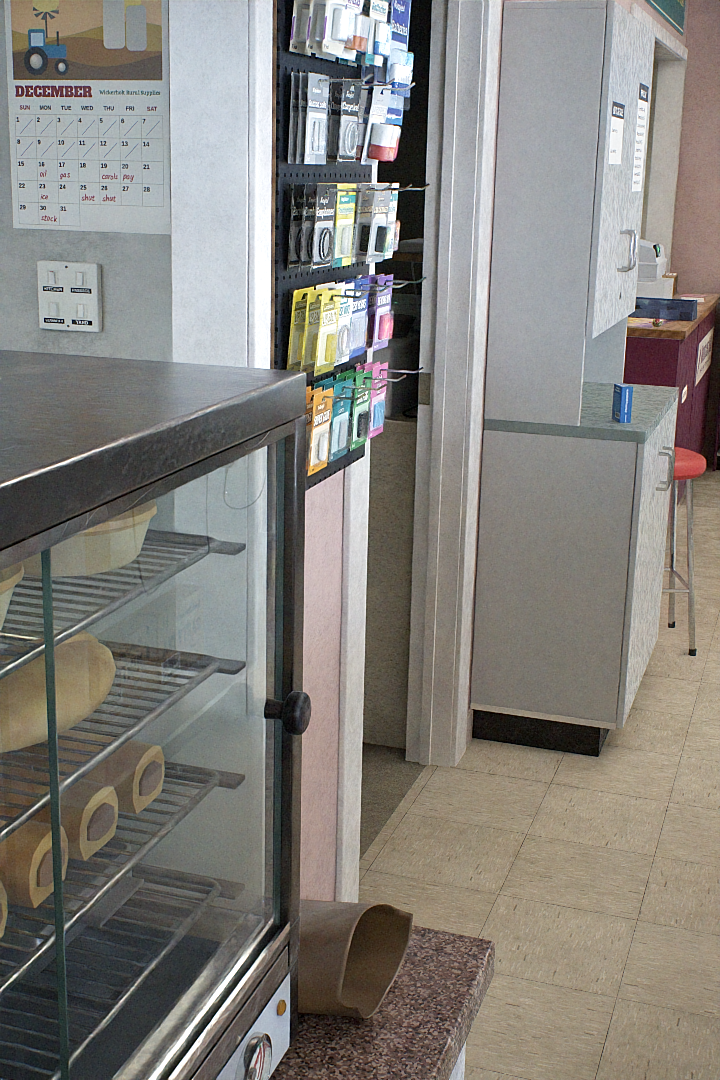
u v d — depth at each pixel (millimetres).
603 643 3622
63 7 2245
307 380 2250
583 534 3569
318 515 2431
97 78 2256
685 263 7363
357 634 2672
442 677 3573
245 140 1968
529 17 3308
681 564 5570
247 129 1965
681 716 4007
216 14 1938
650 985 2675
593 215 3384
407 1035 1026
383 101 2257
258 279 2026
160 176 2261
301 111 2033
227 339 2051
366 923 1151
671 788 3535
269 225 2045
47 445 624
